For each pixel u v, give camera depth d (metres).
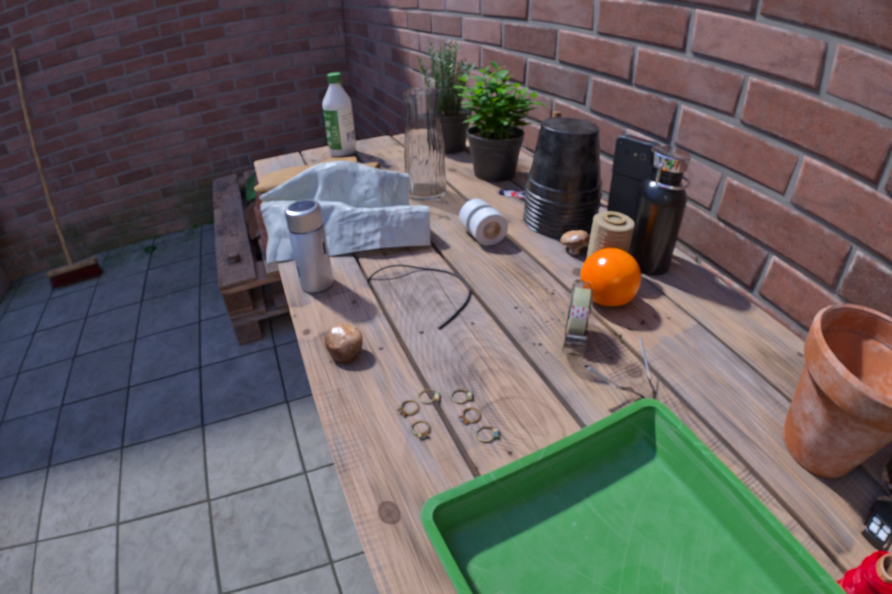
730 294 0.632
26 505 1.181
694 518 0.365
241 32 2.177
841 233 0.466
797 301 0.550
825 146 0.453
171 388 1.625
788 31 0.444
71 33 1.800
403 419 0.482
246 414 1.532
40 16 1.676
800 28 0.428
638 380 0.510
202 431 1.470
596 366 0.531
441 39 1.351
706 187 0.656
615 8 0.700
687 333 0.568
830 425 0.344
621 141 0.674
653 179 0.612
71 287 2.219
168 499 1.255
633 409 0.415
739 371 0.509
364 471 0.433
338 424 0.479
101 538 1.127
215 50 2.176
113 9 1.833
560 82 0.910
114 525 1.169
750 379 0.497
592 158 0.697
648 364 0.533
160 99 2.195
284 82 2.426
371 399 0.505
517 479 0.380
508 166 0.936
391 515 0.395
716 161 0.623
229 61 2.241
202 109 2.323
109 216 2.414
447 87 1.011
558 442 0.392
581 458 0.409
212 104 2.331
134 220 2.495
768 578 0.306
